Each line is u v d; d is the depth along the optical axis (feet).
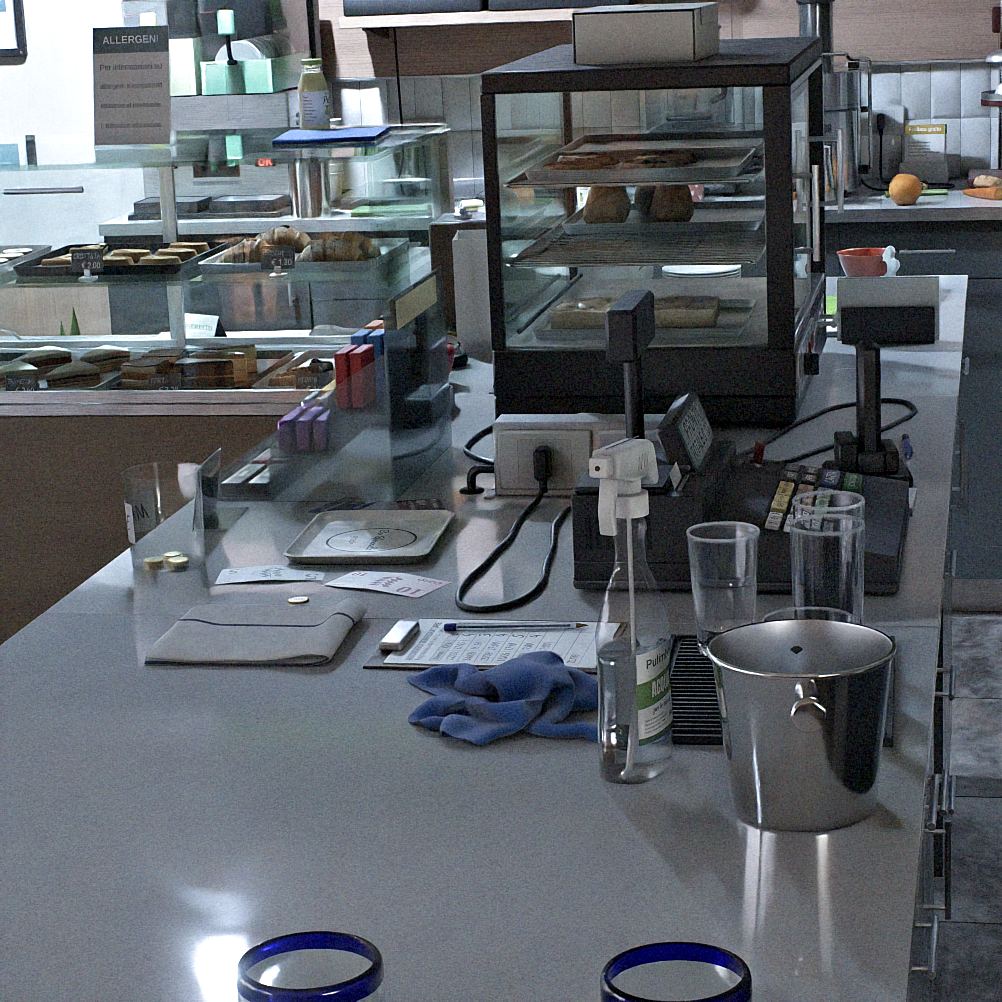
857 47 20.028
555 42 20.518
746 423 11.035
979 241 18.327
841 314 12.843
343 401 9.876
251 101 19.754
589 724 6.938
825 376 12.033
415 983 5.404
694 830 6.223
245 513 9.782
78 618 8.396
